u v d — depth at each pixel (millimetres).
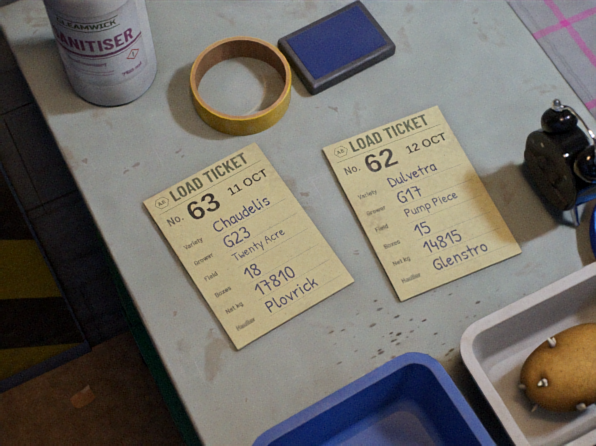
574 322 818
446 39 940
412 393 782
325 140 894
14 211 1271
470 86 918
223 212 860
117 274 1369
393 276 834
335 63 912
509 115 905
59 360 1688
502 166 883
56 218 1343
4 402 1682
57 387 1692
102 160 886
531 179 877
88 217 1378
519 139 894
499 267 842
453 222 855
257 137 896
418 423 784
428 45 937
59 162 1243
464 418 732
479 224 854
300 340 815
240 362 808
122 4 804
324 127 900
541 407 789
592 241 845
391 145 887
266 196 866
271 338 816
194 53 934
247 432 784
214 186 870
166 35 943
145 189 874
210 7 956
